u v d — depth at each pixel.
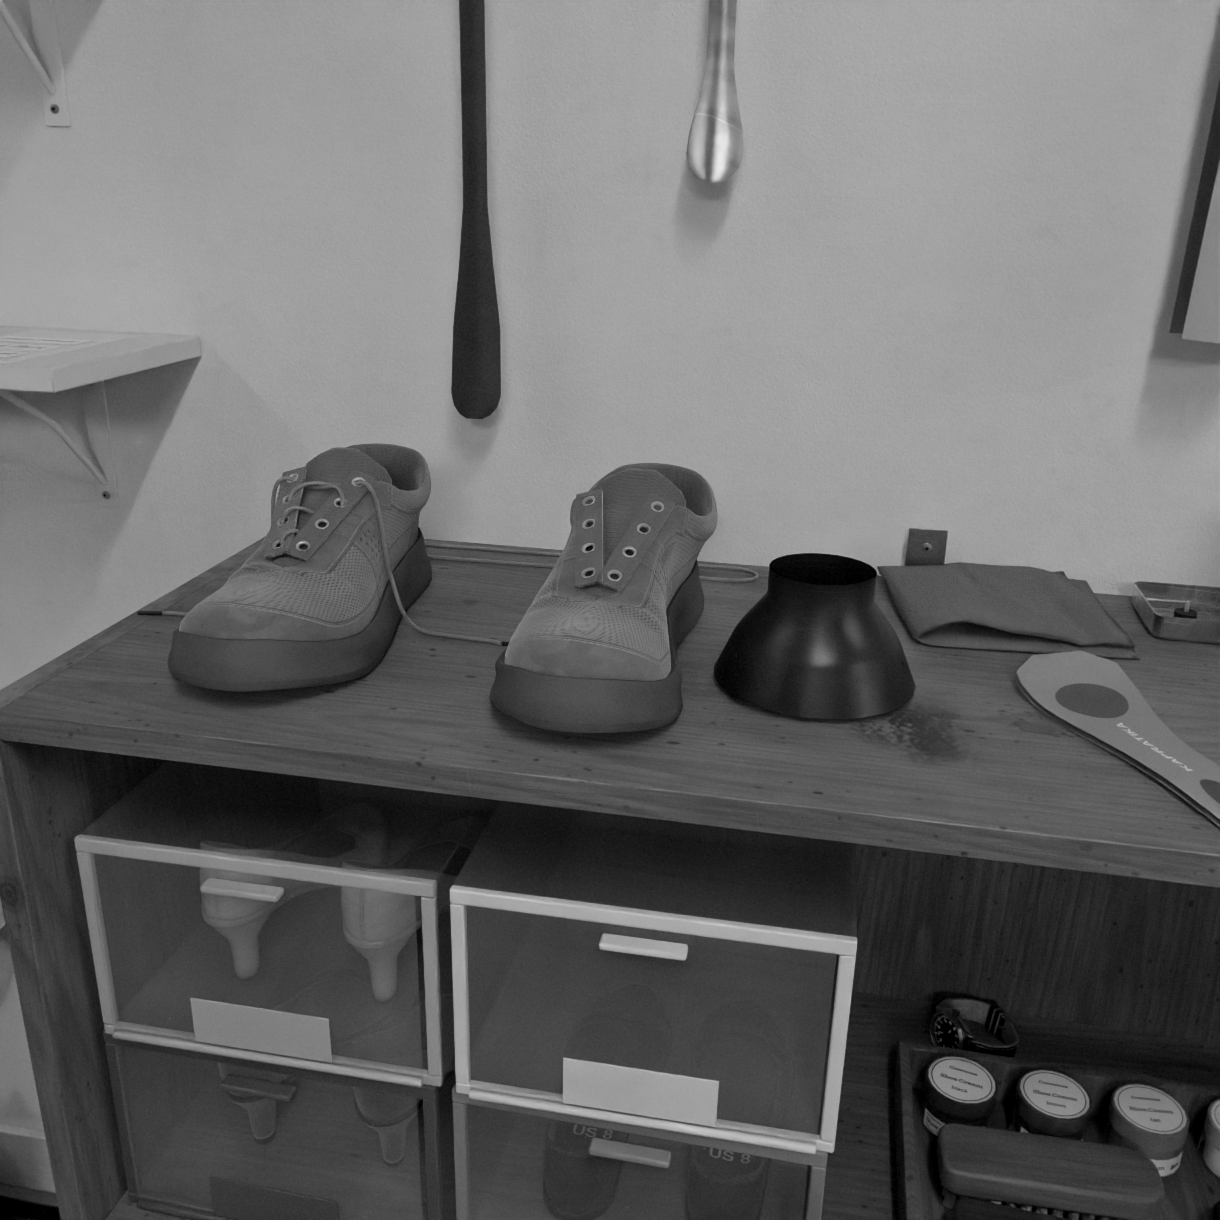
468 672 0.728
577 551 0.703
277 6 0.893
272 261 0.962
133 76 0.933
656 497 0.726
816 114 0.844
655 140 0.872
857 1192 0.851
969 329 0.872
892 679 0.680
